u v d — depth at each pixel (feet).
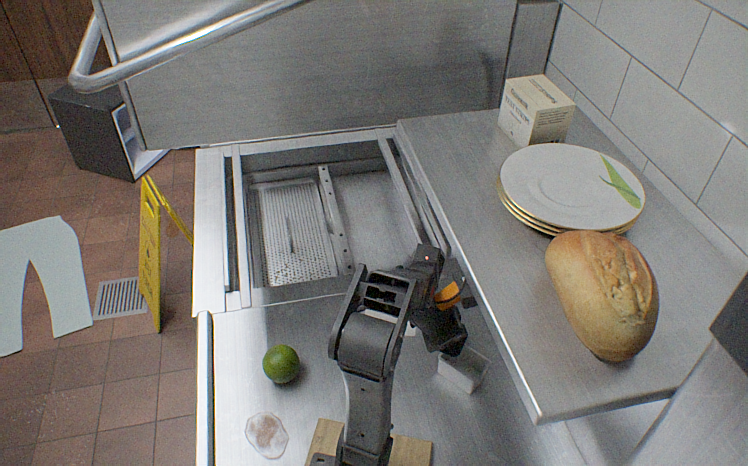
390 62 2.967
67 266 8.256
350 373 2.259
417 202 5.319
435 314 3.232
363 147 5.689
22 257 8.390
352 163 5.738
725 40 1.961
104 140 9.286
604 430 2.923
